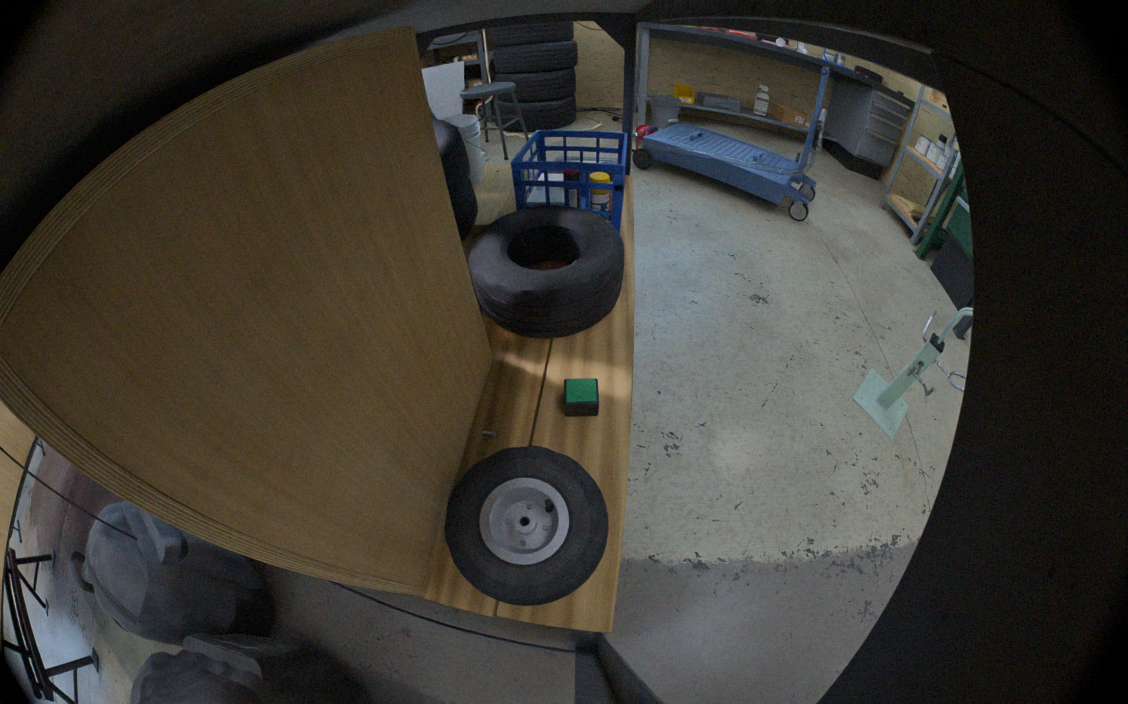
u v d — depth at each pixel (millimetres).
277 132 196
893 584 520
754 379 944
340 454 337
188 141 121
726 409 893
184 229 140
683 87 2448
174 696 129
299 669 356
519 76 2022
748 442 828
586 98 2760
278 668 313
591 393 722
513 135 2286
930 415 788
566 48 1930
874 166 1992
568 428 737
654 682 510
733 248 1338
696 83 2444
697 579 640
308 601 605
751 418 869
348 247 324
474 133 1226
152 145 94
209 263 167
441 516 611
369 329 380
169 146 108
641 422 889
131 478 104
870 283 1203
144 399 121
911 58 74
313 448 295
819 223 1500
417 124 399
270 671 296
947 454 691
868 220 1573
